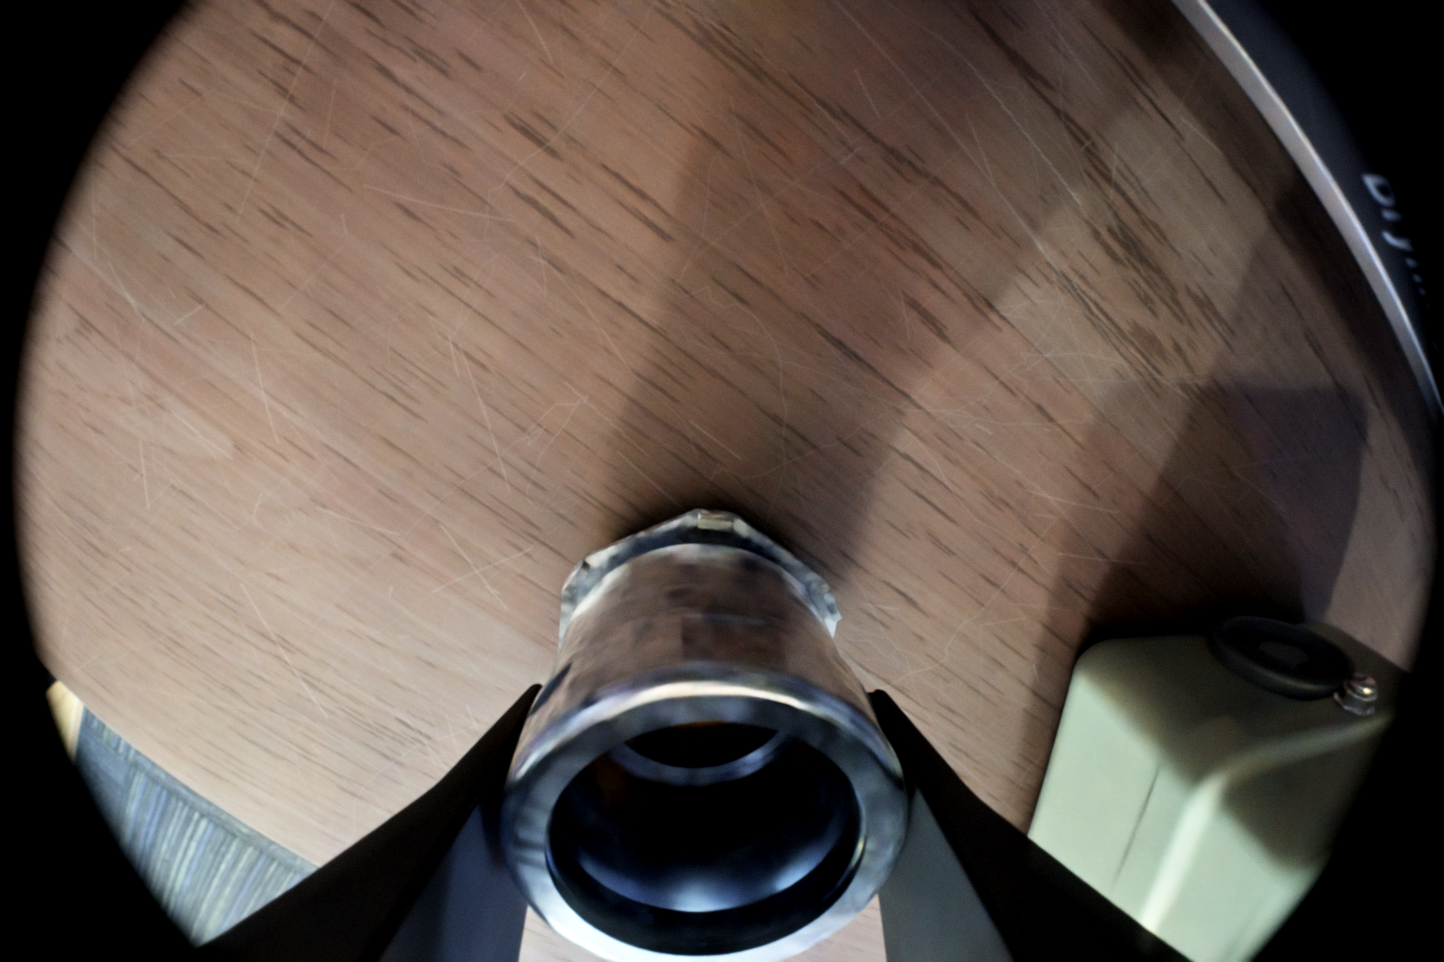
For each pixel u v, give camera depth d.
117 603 0.118
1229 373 0.124
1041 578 0.133
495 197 0.105
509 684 0.129
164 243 0.101
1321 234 0.117
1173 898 0.096
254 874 0.815
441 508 0.118
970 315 0.116
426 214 0.104
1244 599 0.139
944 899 0.066
